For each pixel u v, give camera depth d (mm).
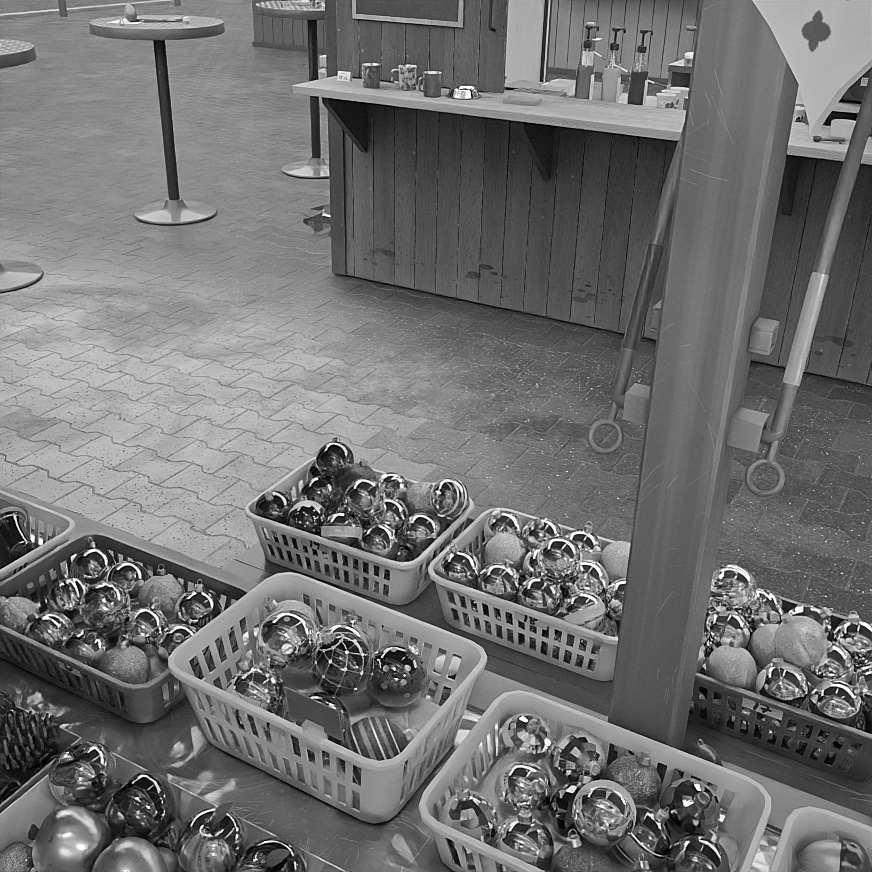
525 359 4241
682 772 927
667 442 800
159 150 7549
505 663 1158
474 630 1194
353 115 4606
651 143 4104
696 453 791
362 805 879
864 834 825
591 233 4382
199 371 4073
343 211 4957
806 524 3152
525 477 3375
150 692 969
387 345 4347
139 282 4987
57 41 12886
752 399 3942
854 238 3865
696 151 702
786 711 996
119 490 3251
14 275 4955
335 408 3801
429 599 1261
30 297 4777
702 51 674
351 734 875
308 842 876
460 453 3512
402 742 878
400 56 4448
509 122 4369
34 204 6189
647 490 826
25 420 3668
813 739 1004
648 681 902
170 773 943
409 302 4814
